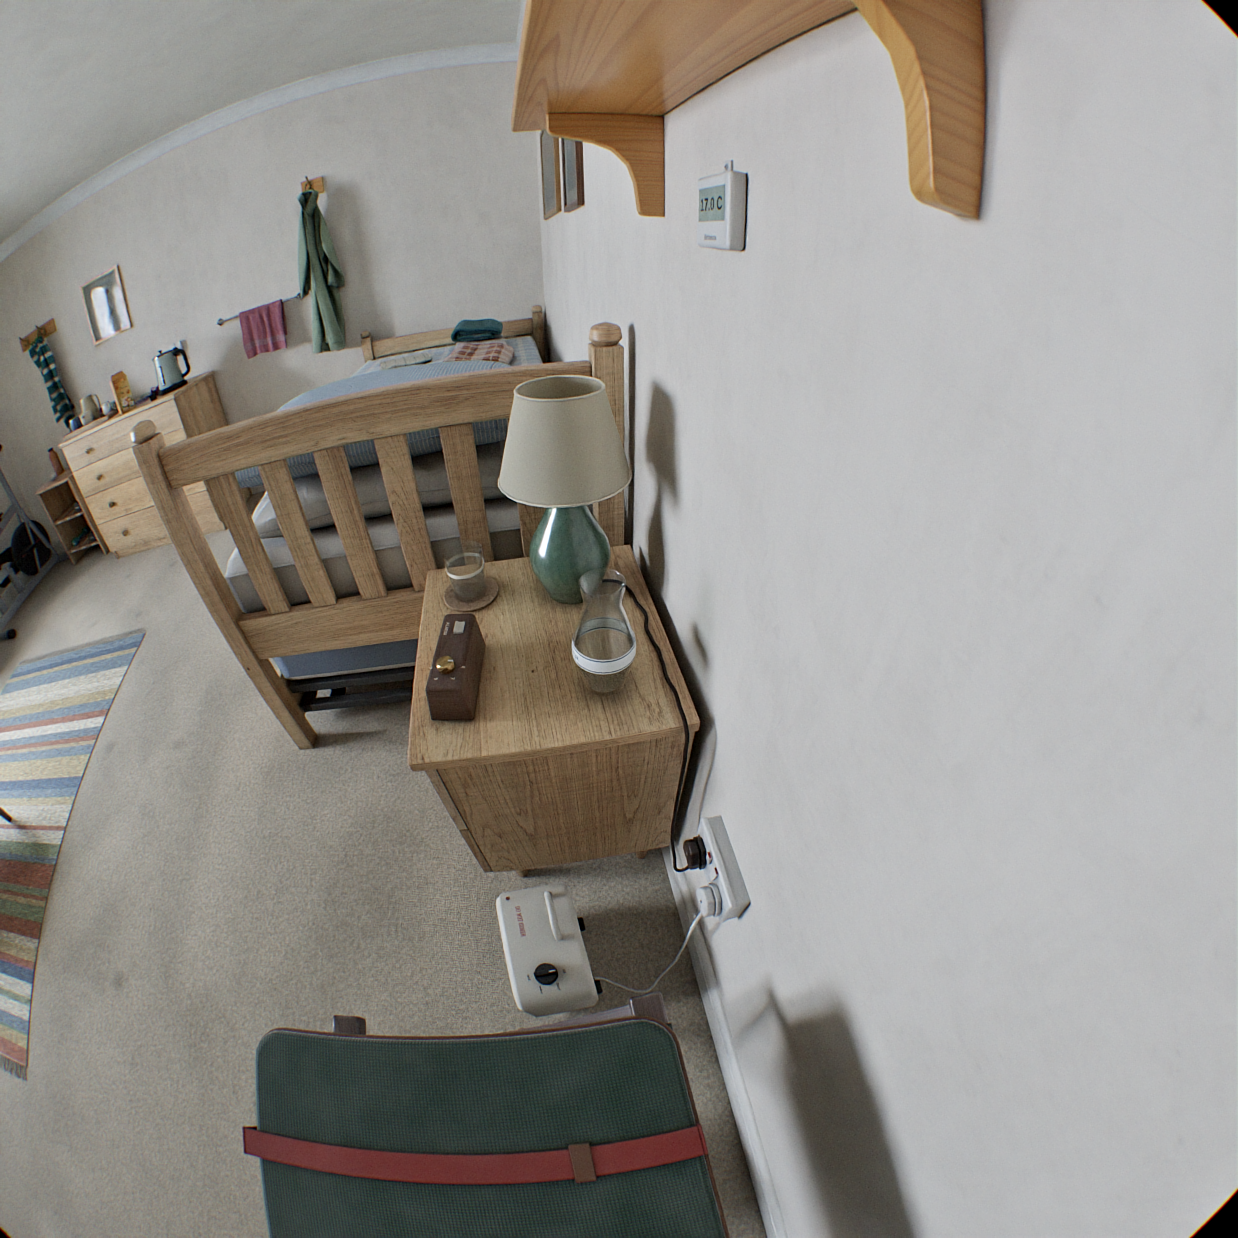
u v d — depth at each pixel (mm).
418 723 681
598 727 675
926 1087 207
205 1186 347
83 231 1259
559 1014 824
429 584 922
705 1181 211
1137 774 117
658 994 492
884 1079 259
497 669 758
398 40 1100
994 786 203
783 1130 442
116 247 1435
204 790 1179
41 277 1279
